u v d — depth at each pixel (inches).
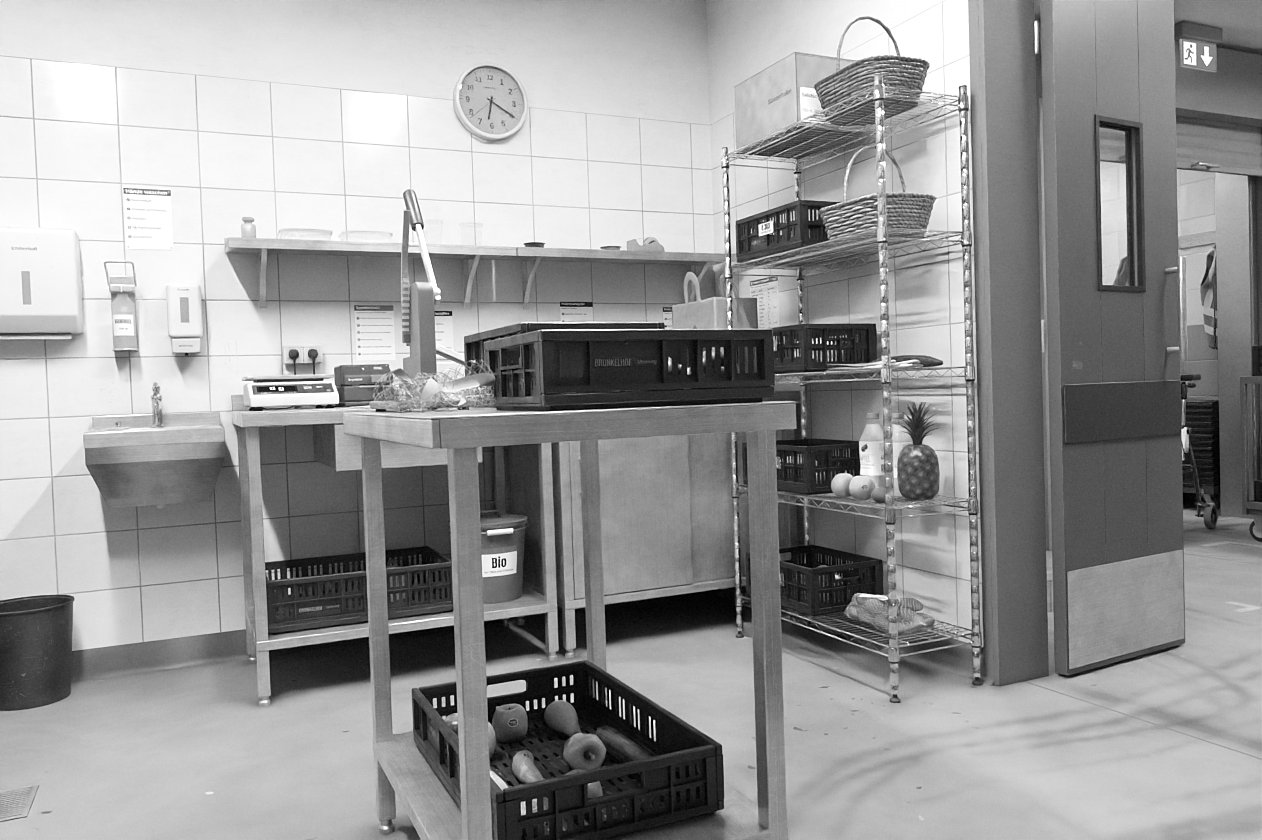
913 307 124.25
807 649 132.24
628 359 57.81
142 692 122.76
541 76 155.89
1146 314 122.73
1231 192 235.39
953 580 119.79
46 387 127.23
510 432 53.73
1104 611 118.72
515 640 142.36
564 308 157.84
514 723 77.22
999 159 112.66
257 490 114.82
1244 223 232.85
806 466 123.82
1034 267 115.21
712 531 142.42
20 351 125.95
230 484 136.85
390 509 146.39
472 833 53.54
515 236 154.31
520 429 53.98
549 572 130.57
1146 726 99.19
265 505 138.85
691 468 140.82
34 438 126.71
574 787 60.25
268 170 138.55
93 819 85.35
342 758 97.86
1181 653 124.44
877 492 113.25
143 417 130.83
